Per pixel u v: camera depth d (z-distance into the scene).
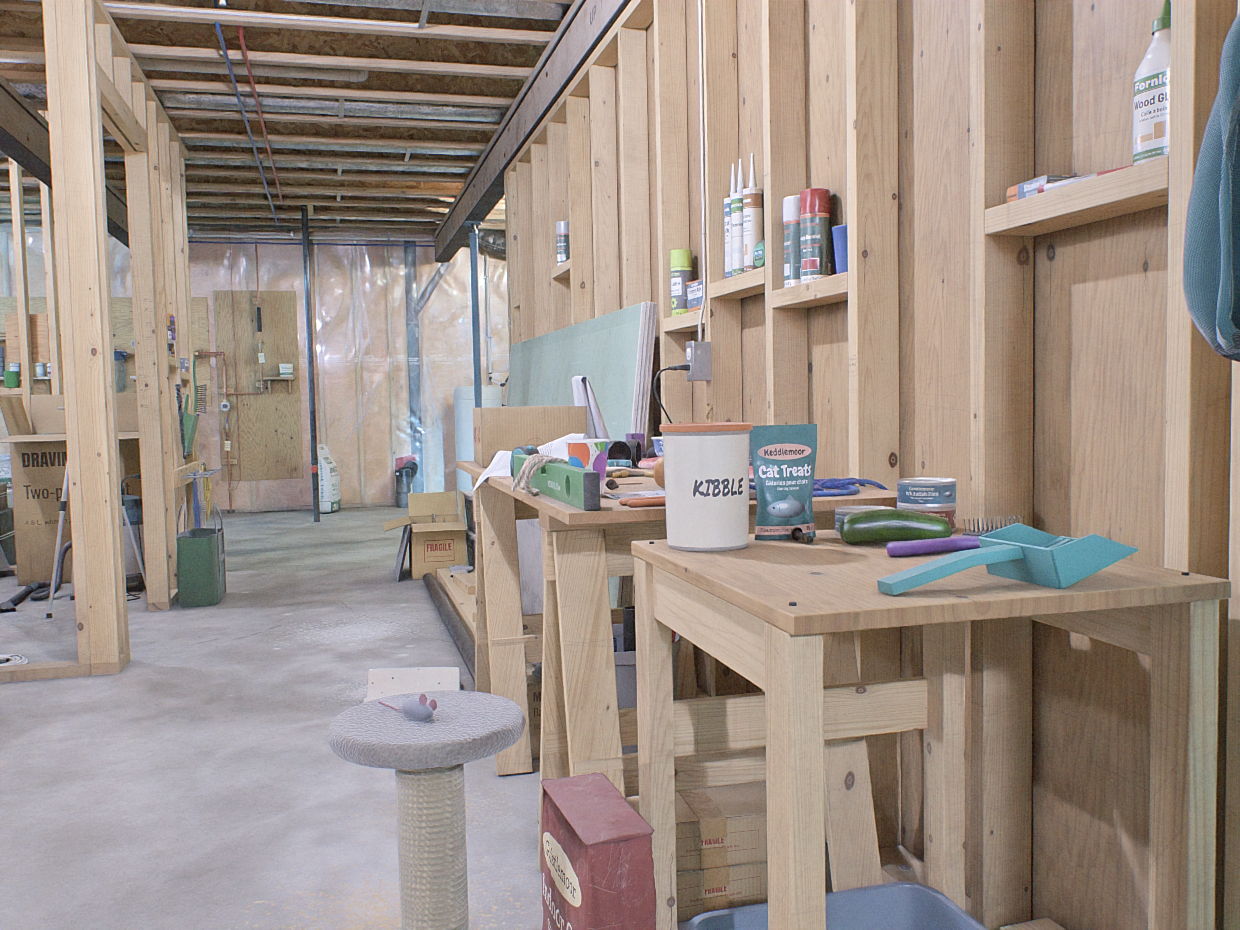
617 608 3.046
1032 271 1.637
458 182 7.301
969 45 1.782
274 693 3.452
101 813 2.460
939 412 1.912
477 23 4.405
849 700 1.641
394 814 2.416
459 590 4.828
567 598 1.815
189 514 5.988
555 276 4.657
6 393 6.017
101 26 4.041
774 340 2.403
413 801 1.333
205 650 4.082
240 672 3.734
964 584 1.154
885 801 2.084
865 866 1.861
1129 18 1.428
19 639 4.350
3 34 4.386
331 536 7.511
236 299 9.182
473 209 7.000
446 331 9.689
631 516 1.616
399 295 9.554
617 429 3.371
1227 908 1.213
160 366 5.155
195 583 4.963
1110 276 1.481
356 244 9.386
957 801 1.649
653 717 1.511
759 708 1.602
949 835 1.649
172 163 5.863
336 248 9.403
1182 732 1.169
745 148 2.741
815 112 2.346
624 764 1.786
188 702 3.369
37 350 6.127
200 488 5.647
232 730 3.068
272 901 2.006
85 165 3.635
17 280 5.999
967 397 1.826
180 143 5.925
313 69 5.063
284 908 1.977
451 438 9.761
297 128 6.084
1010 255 1.626
